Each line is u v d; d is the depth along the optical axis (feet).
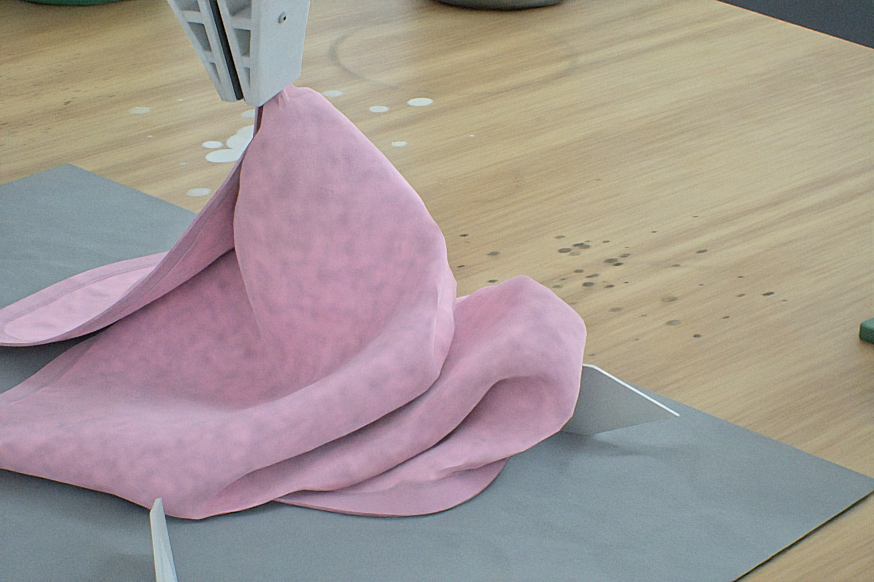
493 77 2.738
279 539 1.759
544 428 1.849
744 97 2.698
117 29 2.866
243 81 1.815
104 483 1.782
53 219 2.308
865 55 2.850
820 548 1.774
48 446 1.801
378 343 1.826
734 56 2.832
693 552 1.757
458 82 2.719
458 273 2.223
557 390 1.845
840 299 2.192
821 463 1.889
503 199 2.395
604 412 1.909
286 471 1.819
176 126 2.564
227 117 2.594
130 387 1.949
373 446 1.821
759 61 2.818
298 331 1.899
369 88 2.692
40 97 2.638
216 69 1.827
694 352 2.080
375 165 1.872
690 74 2.767
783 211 2.386
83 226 2.294
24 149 2.490
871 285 2.223
